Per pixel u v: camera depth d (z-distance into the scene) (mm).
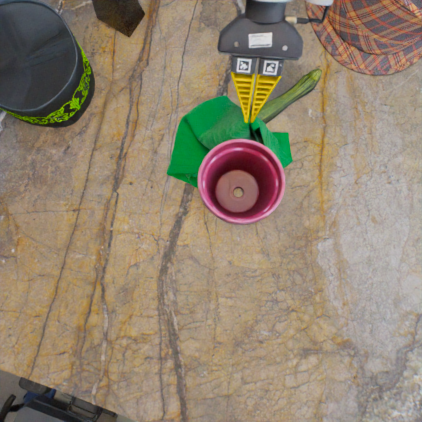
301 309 729
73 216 756
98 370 719
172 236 749
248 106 583
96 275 741
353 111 778
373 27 726
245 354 720
